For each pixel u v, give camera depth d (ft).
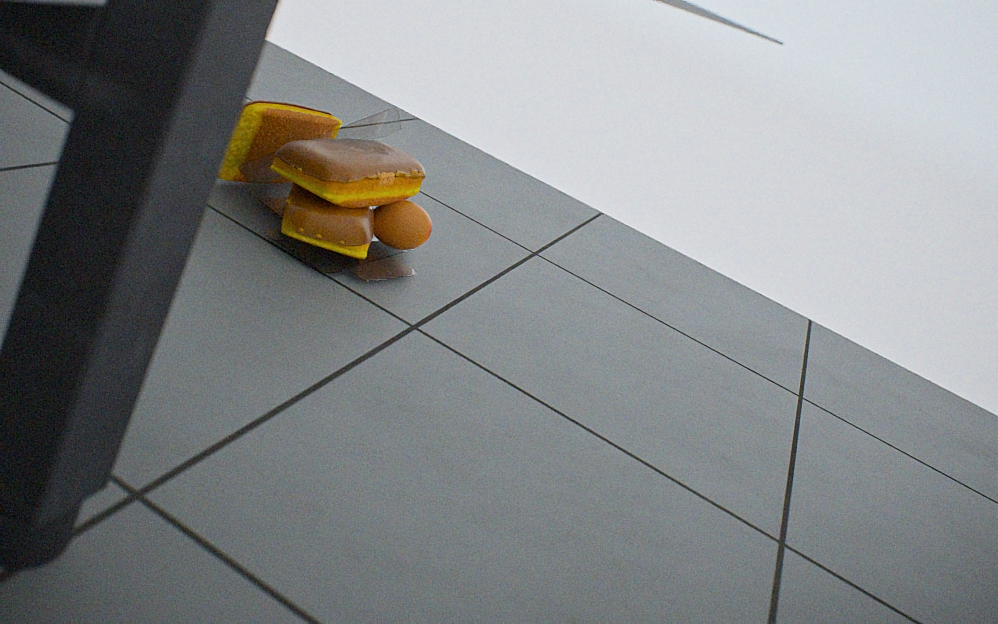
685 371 2.782
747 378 2.937
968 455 3.095
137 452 1.499
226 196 2.620
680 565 1.820
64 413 1.116
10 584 1.177
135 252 1.074
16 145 2.378
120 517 1.356
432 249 2.882
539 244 3.360
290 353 1.974
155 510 1.397
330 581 1.406
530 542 1.696
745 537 2.019
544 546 1.702
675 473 2.163
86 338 1.092
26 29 1.075
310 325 2.122
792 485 2.351
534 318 2.695
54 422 1.123
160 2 1.007
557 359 2.493
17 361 1.134
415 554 1.540
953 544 2.405
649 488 2.051
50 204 1.090
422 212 2.670
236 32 1.050
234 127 1.139
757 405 2.759
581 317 2.853
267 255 2.372
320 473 1.639
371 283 2.468
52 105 2.727
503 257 3.076
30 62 1.078
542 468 1.950
